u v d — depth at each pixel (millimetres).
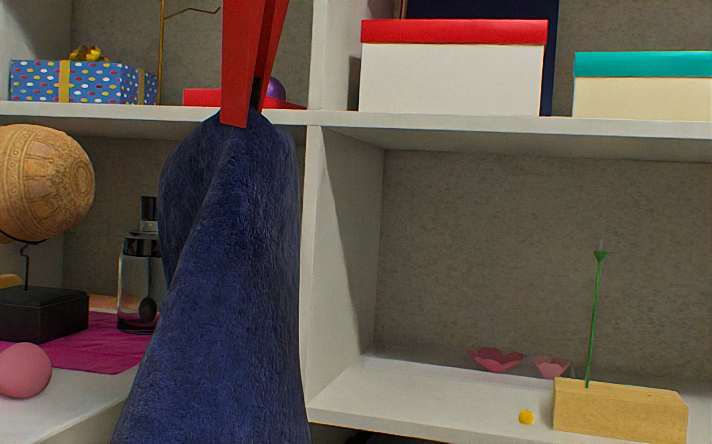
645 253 1057
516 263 1107
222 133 435
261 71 430
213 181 419
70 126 1052
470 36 817
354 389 891
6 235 619
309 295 804
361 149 987
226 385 392
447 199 1132
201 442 384
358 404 830
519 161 1100
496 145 927
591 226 1076
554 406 781
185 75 1246
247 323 404
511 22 806
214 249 401
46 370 485
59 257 1299
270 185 432
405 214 1151
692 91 763
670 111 771
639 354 1065
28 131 621
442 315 1142
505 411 837
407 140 932
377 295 1169
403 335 1160
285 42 1194
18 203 601
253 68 417
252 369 403
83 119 903
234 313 399
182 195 472
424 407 833
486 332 1124
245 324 403
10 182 596
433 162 1136
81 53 1146
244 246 408
